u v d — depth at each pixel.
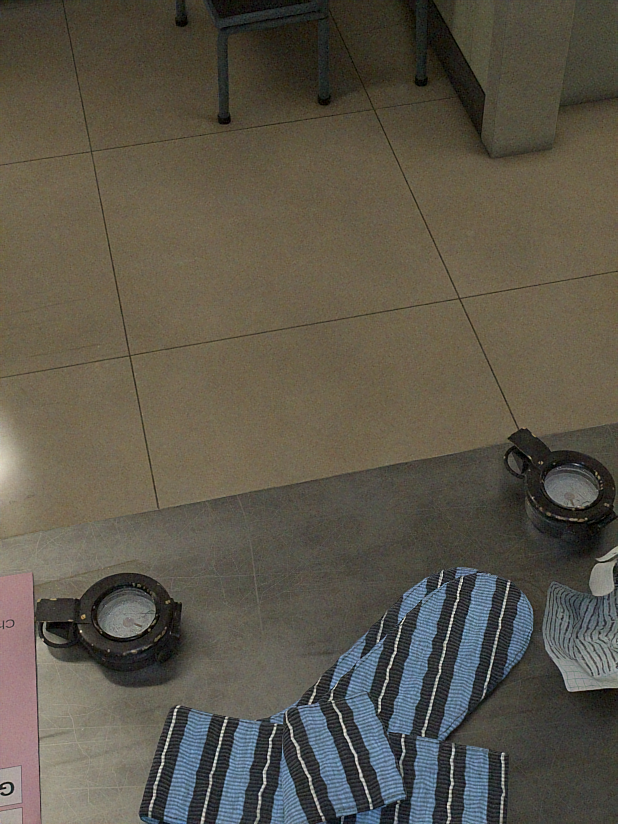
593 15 2.497
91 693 0.785
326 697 0.773
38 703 0.781
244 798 0.731
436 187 2.476
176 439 2.053
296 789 0.714
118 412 2.095
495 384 2.123
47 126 2.631
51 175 2.521
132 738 0.764
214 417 2.084
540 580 0.835
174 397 2.115
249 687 0.786
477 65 2.529
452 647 0.795
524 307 2.246
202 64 2.775
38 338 2.214
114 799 0.739
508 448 0.912
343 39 2.833
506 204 2.438
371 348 2.184
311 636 0.810
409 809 0.723
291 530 0.866
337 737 0.739
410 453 2.025
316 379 2.137
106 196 2.474
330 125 2.618
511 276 2.301
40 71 2.767
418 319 2.230
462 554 0.850
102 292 2.290
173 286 2.298
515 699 0.777
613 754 0.752
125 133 2.611
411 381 2.131
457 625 0.806
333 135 2.595
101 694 0.784
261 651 0.803
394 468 0.901
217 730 0.759
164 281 2.307
